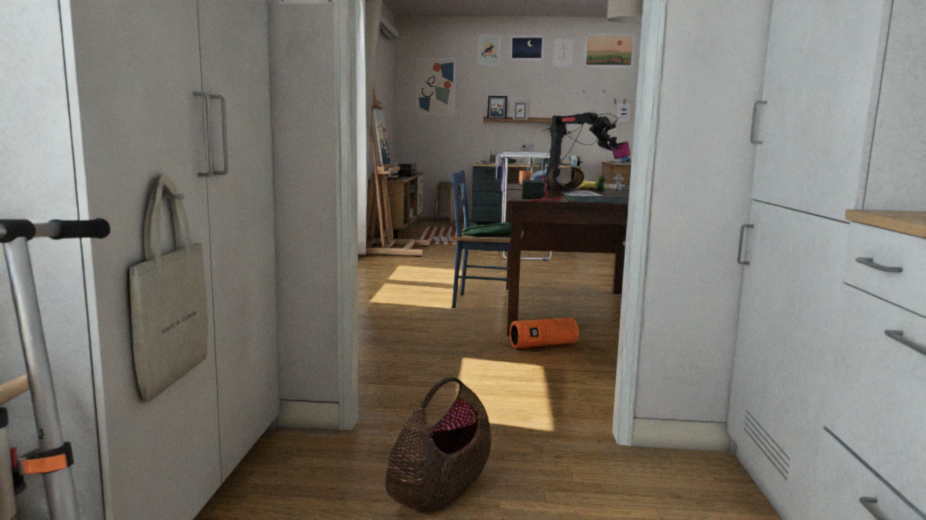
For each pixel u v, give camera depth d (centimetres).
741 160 209.1
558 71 800.9
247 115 195.8
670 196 212.9
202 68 165.9
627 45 789.0
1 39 117.1
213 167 165.2
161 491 152.8
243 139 193.4
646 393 226.0
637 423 227.1
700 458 221.5
